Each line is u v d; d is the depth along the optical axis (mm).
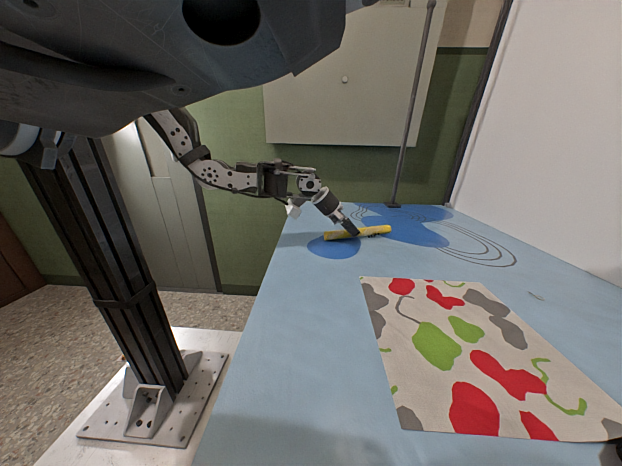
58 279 1524
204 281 1493
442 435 186
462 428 191
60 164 250
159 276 1497
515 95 617
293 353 256
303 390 218
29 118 72
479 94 736
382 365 244
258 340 272
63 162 251
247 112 996
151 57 55
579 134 464
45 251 1421
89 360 1029
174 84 68
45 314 1289
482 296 361
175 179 1186
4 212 1308
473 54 860
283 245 526
